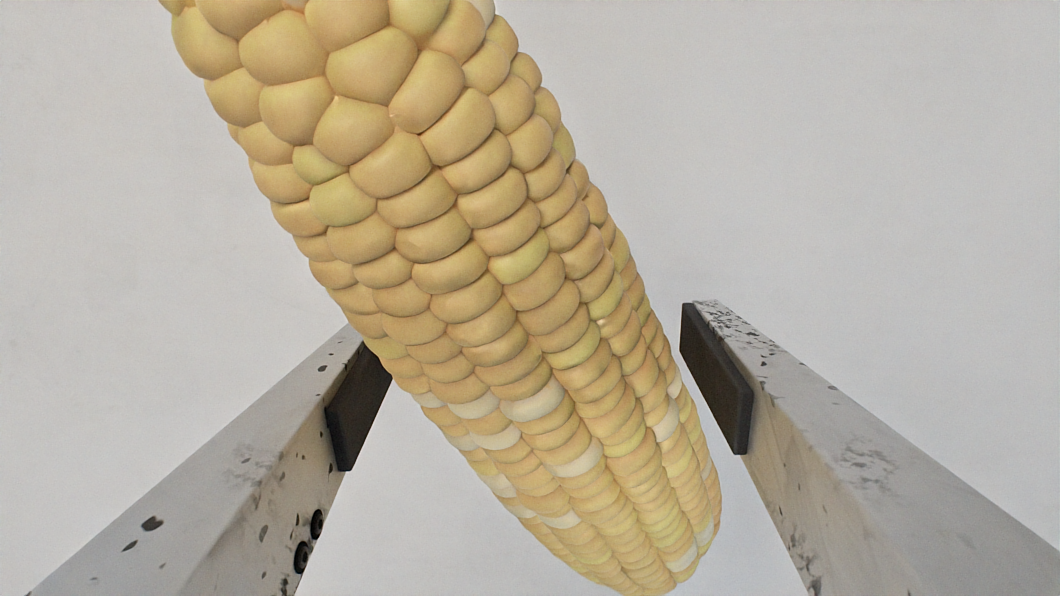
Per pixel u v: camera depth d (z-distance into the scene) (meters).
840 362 0.296
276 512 0.061
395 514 0.308
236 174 0.280
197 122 0.276
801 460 0.063
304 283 0.288
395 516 0.308
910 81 0.274
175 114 0.276
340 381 0.082
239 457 0.062
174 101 0.275
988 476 0.305
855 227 0.285
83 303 0.290
